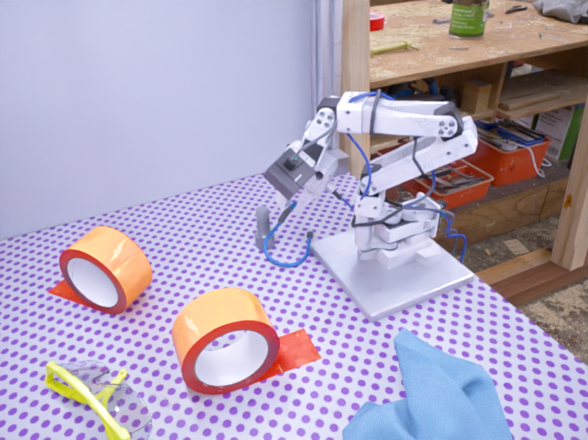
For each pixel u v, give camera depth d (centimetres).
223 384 49.0
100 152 74.3
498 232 201.0
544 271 177.0
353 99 52.5
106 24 65.6
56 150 71.3
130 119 73.8
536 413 46.8
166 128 77.1
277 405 48.6
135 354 54.7
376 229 63.0
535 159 193.5
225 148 83.7
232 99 79.5
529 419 46.3
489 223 194.8
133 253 57.2
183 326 46.5
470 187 178.1
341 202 80.3
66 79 67.0
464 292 61.3
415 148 54.9
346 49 100.1
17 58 63.1
